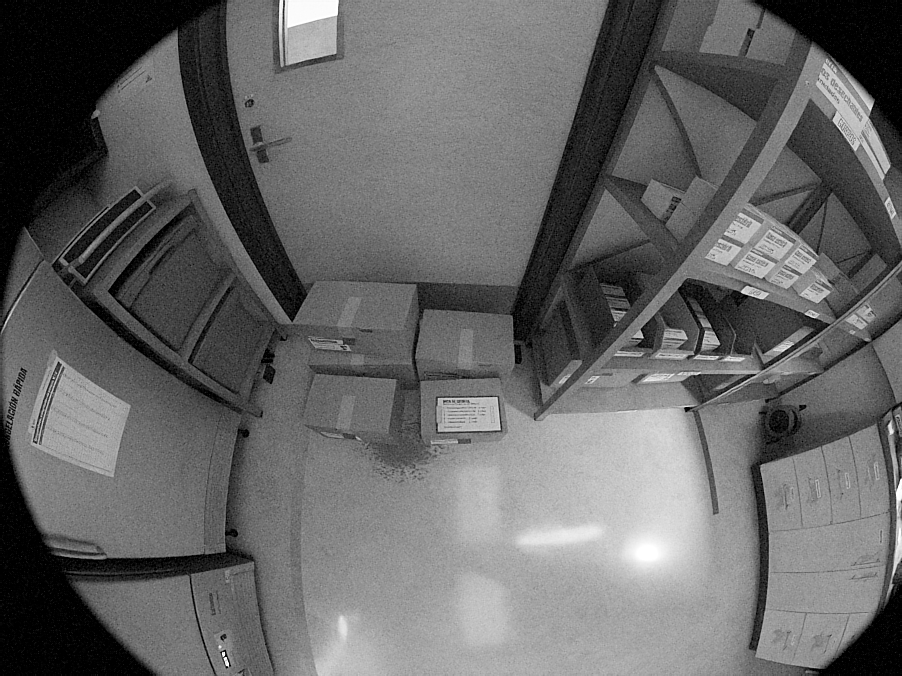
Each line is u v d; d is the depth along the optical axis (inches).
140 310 15.90
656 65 11.04
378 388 37.92
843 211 16.98
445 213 33.88
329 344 36.75
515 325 53.17
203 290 26.45
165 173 14.16
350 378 38.16
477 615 28.57
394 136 22.86
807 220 20.97
